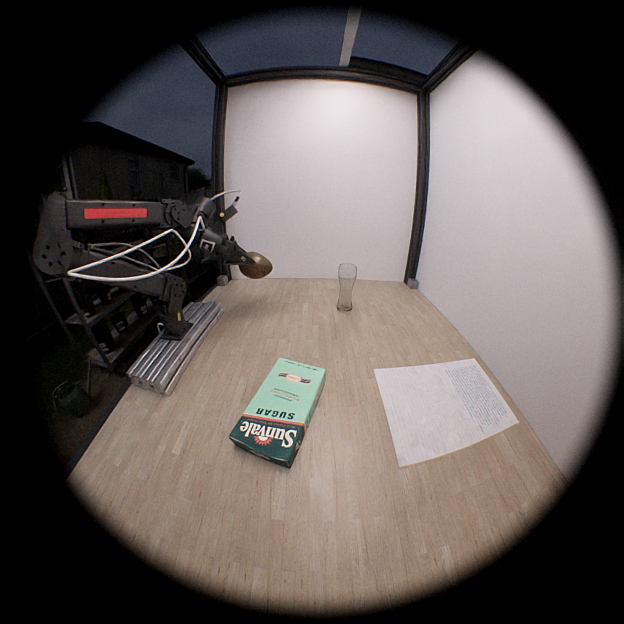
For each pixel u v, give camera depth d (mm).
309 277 829
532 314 233
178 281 355
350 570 84
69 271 121
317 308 602
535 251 213
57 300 1386
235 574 71
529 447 158
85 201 124
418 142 512
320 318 552
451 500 137
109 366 908
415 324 533
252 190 636
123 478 122
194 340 395
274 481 187
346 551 105
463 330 473
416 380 349
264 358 404
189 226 353
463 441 214
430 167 538
